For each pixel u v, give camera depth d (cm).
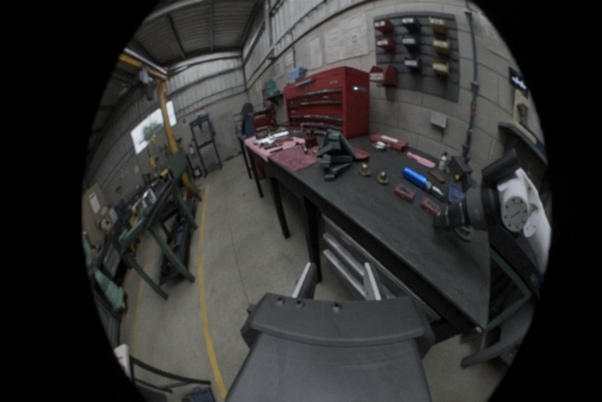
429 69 48.6
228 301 100.2
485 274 15.3
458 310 15.5
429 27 28.1
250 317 6.0
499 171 8.3
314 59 124.4
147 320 50.9
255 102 360.9
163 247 75.4
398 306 5.5
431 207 34.4
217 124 377.6
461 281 17.9
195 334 69.4
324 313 6.0
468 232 23.9
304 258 134.1
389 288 39.6
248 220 183.1
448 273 20.6
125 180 148.5
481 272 16.4
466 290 15.9
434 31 27.0
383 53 68.0
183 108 260.1
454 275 19.6
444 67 34.1
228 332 79.4
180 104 246.8
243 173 316.7
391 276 33.7
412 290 28.7
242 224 177.9
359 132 105.0
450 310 17.6
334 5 63.8
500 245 22.0
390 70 64.3
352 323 5.3
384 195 43.9
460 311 15.0
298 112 139.0
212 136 339.3
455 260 22.0
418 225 32.5
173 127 261.5
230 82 334.8
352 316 5.7
